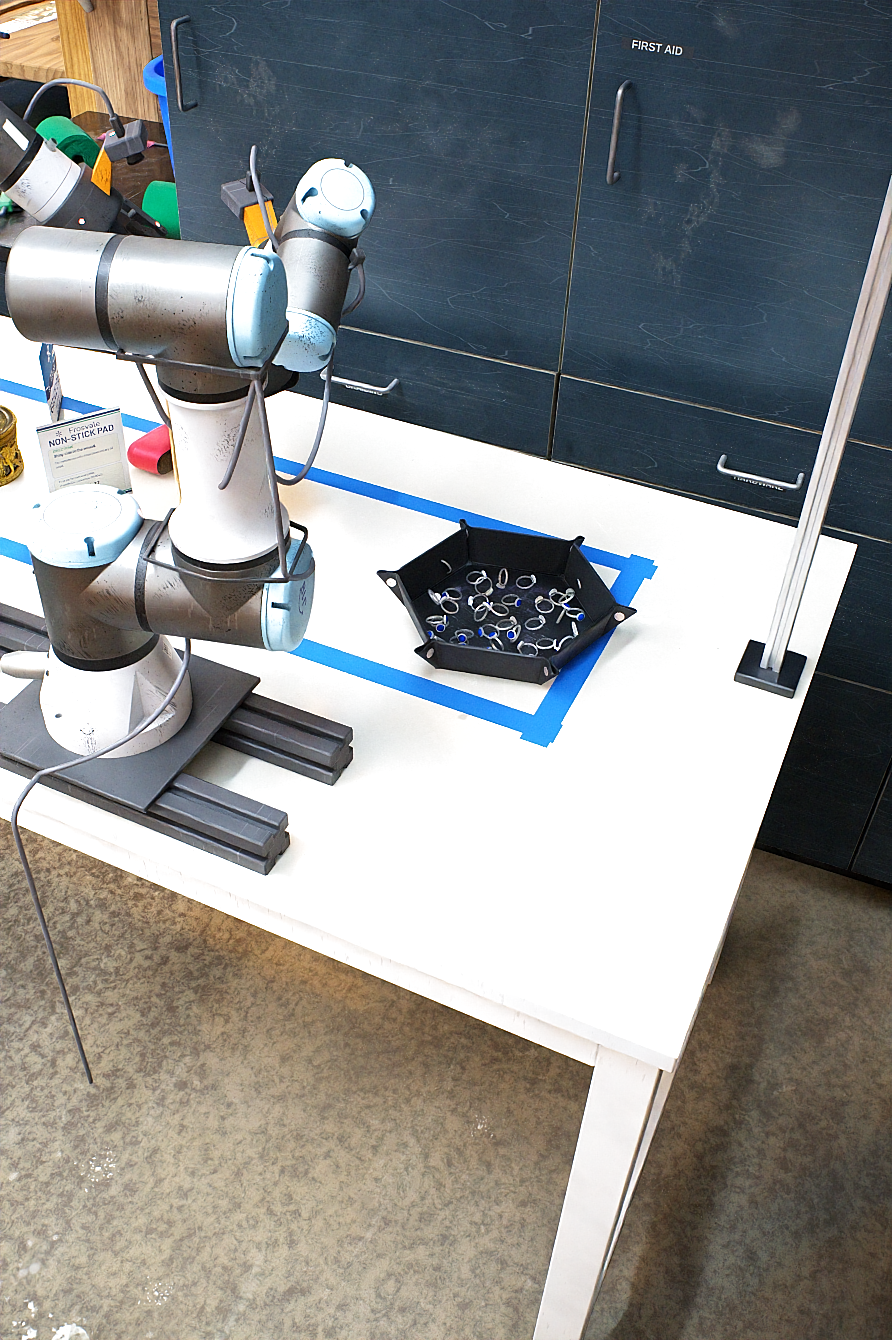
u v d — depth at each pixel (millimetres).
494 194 1487
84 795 1037
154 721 1027
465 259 1555
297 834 1028
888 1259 1580
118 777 1007
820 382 1475
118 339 780
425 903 979
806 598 1306
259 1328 1488
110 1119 1689
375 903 977
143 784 1002
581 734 1134
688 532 1392
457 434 1723
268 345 783
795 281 1413
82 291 762
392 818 1046
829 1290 1548
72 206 1102
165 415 846
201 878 1013
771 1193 1644
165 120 1942
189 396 799
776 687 1180
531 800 1068
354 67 1456
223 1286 1525
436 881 996
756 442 1556
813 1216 1621
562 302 1540
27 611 1239
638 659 1219
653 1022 903
